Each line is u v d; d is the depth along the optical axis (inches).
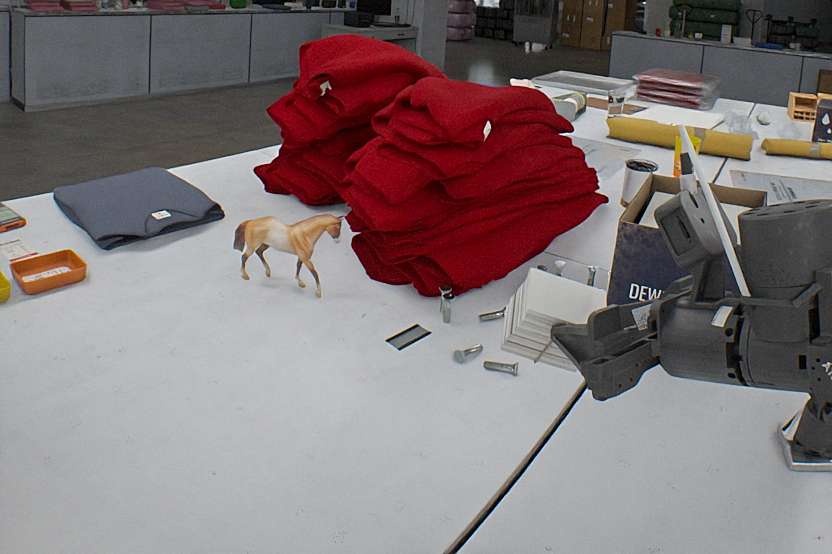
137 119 194.59
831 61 235.93
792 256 11.16
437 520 20.27
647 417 27.13
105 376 26.56
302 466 22.83
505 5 556.74
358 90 55.05
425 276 40.02
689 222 13.71
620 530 19.49
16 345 27.06
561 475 23.11
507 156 46.27
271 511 19.84
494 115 43.46
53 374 25.60
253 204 53.49
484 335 35.35
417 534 19.43
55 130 169.52
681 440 25.07
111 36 210.32
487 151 41.78
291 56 288.78
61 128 172.45
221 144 178.99
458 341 34.53
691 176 14.63
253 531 18.59
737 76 260.75
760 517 19.13
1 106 185.17
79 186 47.87
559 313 16.43
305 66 58.17
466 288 40.12
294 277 40.90
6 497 16.83
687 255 13.60
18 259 36.24
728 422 26.09
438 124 42.86
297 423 25.77
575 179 54.43
